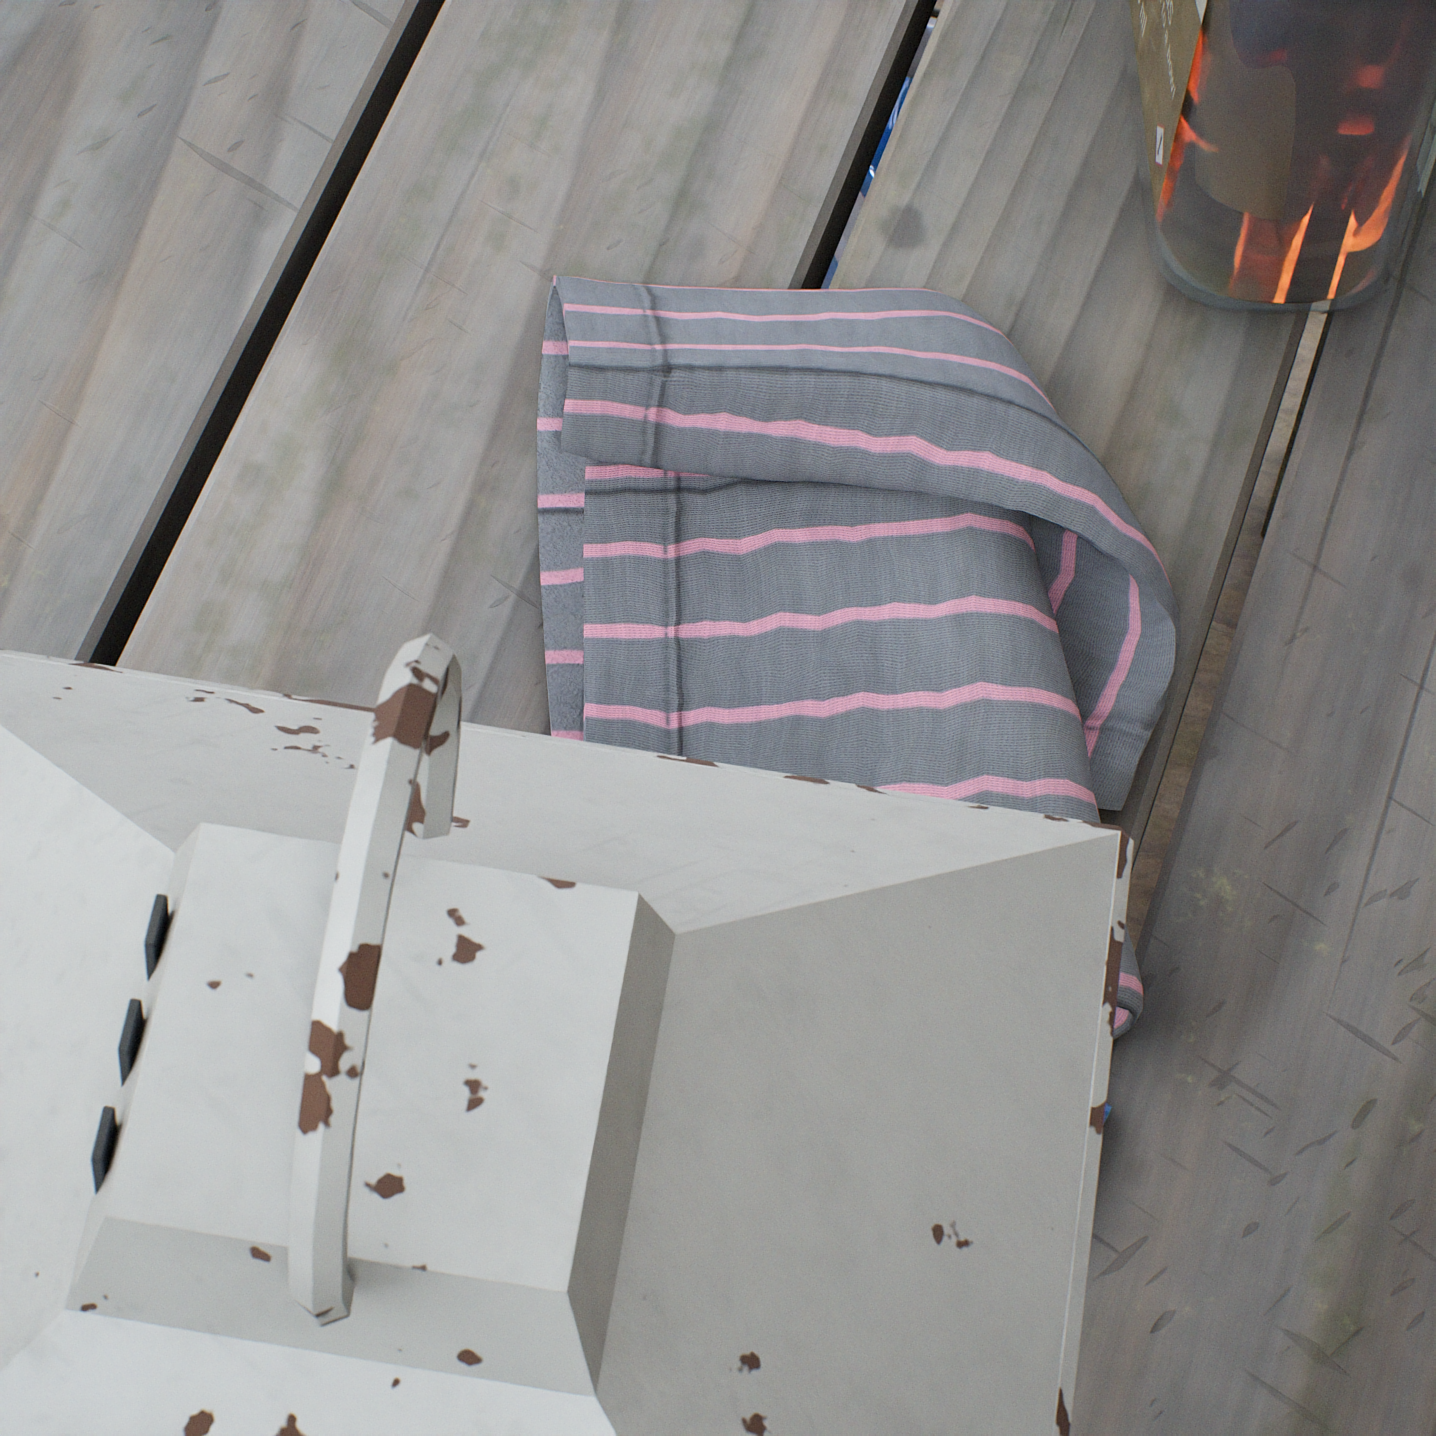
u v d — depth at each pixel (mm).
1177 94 788
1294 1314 708
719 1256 424
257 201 824
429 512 786
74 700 485
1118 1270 711
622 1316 411
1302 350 1761
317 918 416
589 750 496
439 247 820
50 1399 409
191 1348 407
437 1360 405
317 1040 366
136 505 784
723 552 773
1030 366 814
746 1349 423
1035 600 761
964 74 853
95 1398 408
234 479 788
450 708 407
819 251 833
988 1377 449
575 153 835
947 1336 446
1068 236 831
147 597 794
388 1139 403
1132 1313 707
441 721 409
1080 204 836
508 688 766
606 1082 409
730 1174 429
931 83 851
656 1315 415
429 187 828
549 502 786
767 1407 422
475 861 448
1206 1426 696
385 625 772
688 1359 416
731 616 766
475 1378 406
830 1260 436
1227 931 748
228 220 821
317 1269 377
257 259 816
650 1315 414
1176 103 789
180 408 796
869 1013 452
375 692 764
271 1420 408
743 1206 429
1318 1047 736
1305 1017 739
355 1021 365
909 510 769
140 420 794
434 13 874
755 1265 427
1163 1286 710
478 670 768
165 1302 404
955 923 467
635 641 764
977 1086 462
